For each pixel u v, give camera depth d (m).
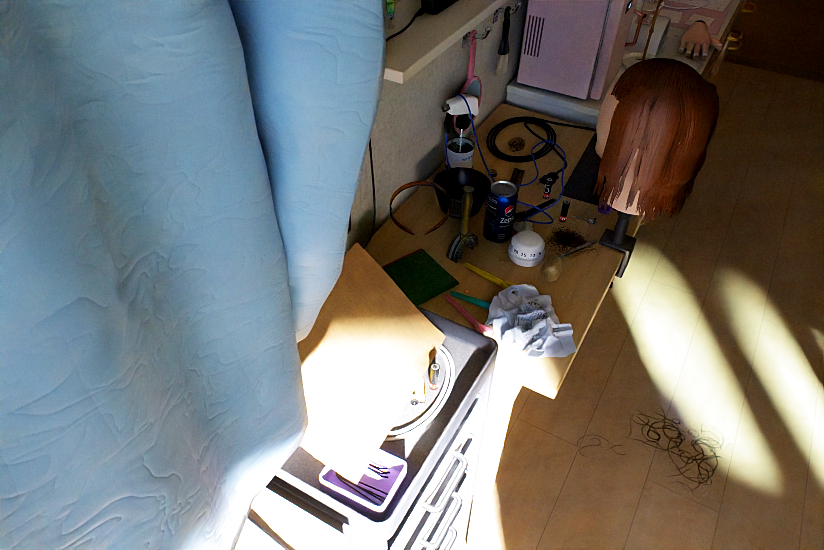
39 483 0.320
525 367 1.068
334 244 0.498
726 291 2.304
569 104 1.665
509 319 1.117
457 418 0.897
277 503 0.790
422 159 1.431
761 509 1.699
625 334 2.142
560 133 1.623
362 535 0.810
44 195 0.271
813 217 2.635
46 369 0.298
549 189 1.396
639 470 1.774
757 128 3.154
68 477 0.335
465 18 1.032
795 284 2.339
